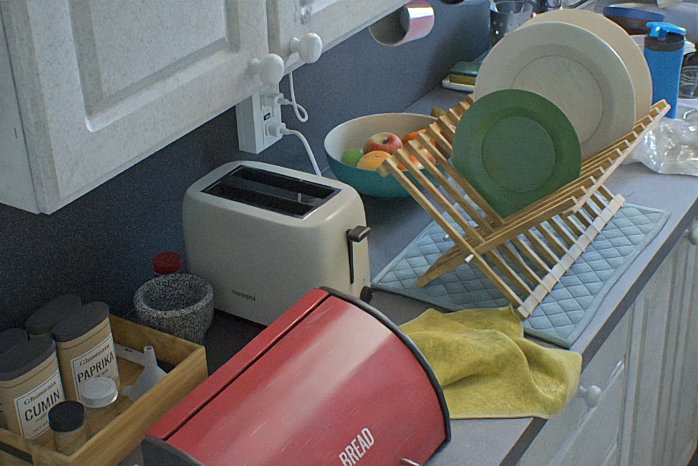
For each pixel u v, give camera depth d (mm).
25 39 1019
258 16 1302
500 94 1688
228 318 1704
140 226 1714
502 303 1681
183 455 1169
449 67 2487
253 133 1852
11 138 1077
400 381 1355
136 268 1728
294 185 1679
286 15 1349
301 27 1381
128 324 1598
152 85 1184
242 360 1307
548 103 1652
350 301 1412
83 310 1493
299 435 1235
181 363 1502
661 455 2284
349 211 1600
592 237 1811
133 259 1718
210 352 1628
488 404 1479
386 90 2269
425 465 1386
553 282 1700
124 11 1113
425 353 1542
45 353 1414
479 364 1517
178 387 1501
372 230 1915
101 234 1644
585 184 1578
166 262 1694
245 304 1657
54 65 1050
